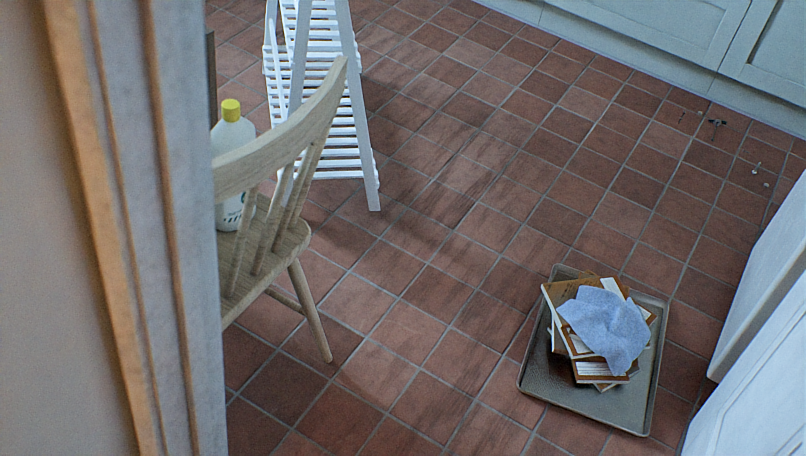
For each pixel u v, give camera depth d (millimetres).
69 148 745
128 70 695
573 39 3101
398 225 2271
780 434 1213
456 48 2964
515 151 2583
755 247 2275
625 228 2397
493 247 2261
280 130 1163
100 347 947
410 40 2960
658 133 2767
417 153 2505
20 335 807
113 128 714
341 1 1781
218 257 1508
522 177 2496
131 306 887
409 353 1963
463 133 2610
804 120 2824
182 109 770
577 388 1959
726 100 2928
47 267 795
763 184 2646
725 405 1673
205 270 987
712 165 2680
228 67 2680
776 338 1509
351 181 2371
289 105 1979
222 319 1411
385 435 1796
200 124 831
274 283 2059
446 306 2085
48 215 762
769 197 2602
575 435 1867
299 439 1759
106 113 704
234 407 1792
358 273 2122
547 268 2233
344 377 1889
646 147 2698
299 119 1186
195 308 984
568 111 2784
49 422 925
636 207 2472
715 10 2701
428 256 2203
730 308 2228
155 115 755
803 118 2822
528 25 3155
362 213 2284
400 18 3056
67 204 778
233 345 1908
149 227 835
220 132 1399
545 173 2526
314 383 1865
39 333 832
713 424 1681
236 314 1438
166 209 845
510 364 1984
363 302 2056
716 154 2727
